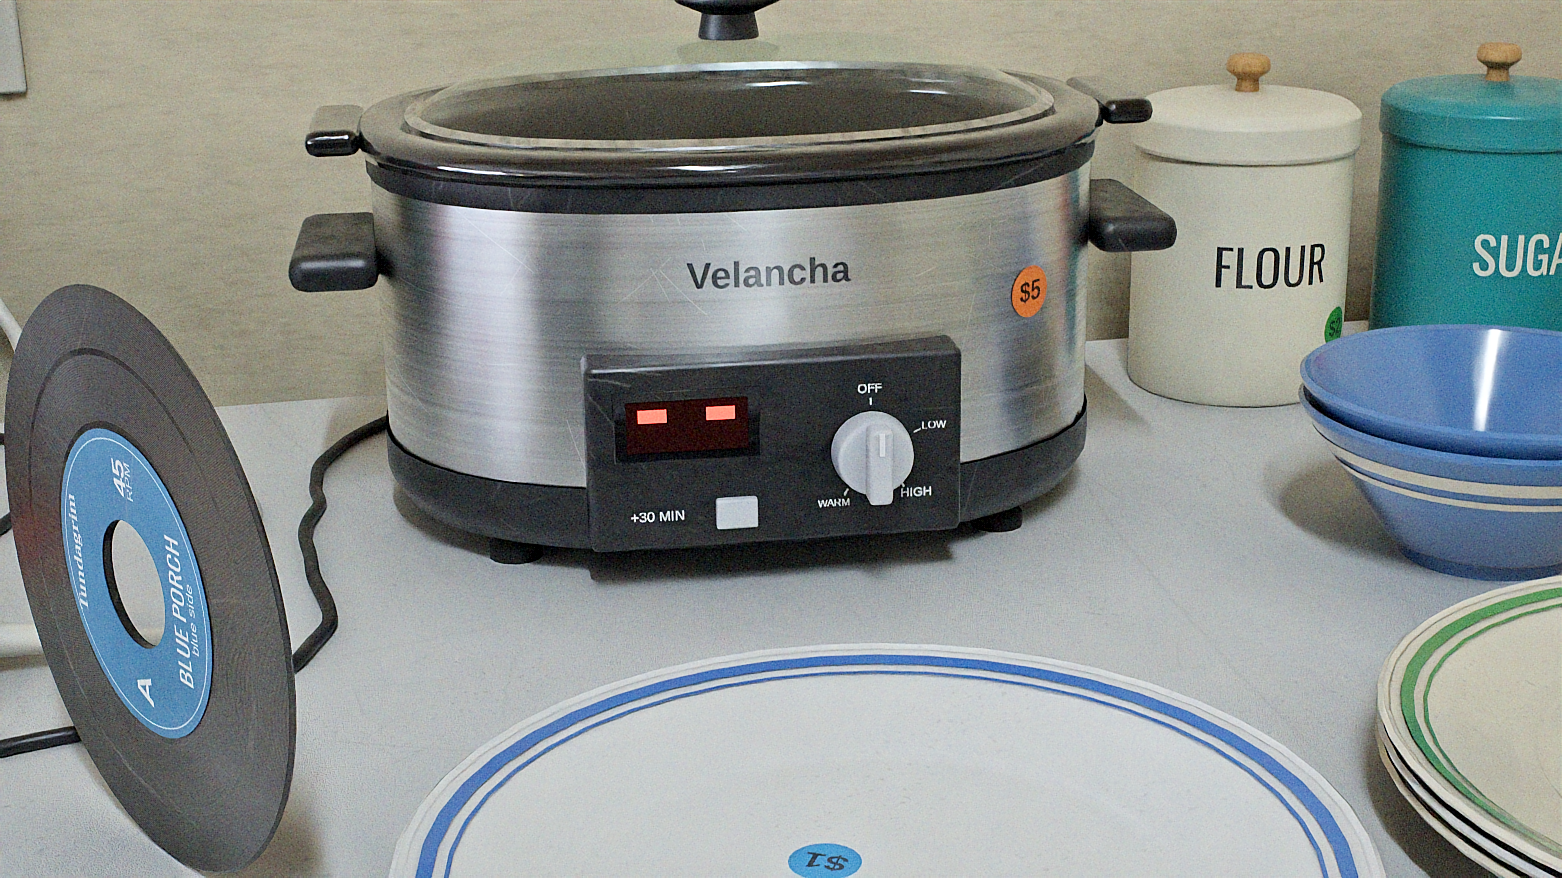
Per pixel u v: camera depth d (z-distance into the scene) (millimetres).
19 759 709
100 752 669
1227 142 1010
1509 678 699
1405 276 1073
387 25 1099
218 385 1137
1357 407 809
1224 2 1190
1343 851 576
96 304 596
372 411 1068
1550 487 784
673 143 808
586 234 803
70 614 662
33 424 650
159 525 597
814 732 674
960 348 841
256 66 1092
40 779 695
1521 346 905
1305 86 1215
